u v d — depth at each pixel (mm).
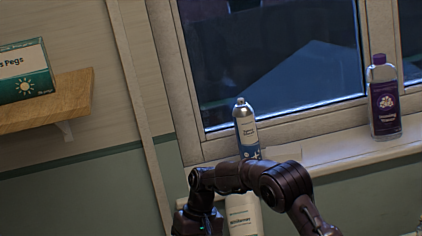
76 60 1460
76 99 1275
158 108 1532
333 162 1647
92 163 1559
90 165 1560
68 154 1541
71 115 1234
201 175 1264
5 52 1292
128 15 1440
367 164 1646
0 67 1300
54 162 1544
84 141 1535
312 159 1683
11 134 1502
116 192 1597
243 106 1615
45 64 1317
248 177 1077
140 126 1525
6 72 1306
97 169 1567
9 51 1293
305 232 985
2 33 1414
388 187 1709
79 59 1460
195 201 1280
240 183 1099
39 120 1228
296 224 1000
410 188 1721
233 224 1549
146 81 1503
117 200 1606
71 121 1512
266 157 1695
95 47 1455
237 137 1651
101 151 1551
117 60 1474
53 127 1511
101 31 1444
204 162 1839
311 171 1631
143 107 1508
